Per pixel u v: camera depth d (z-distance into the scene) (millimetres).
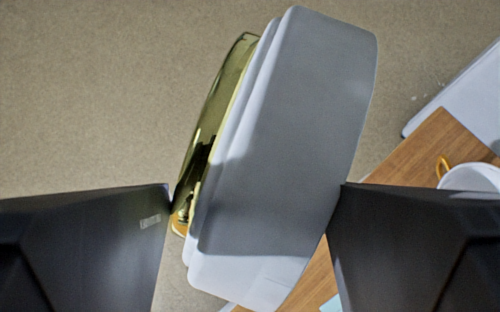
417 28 1418
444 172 464
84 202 67
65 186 1268
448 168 423
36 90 1351
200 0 1442
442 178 409
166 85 1358
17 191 1263
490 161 468
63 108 1335
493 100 876
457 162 467
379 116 1333
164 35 1406
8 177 1274
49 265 55
